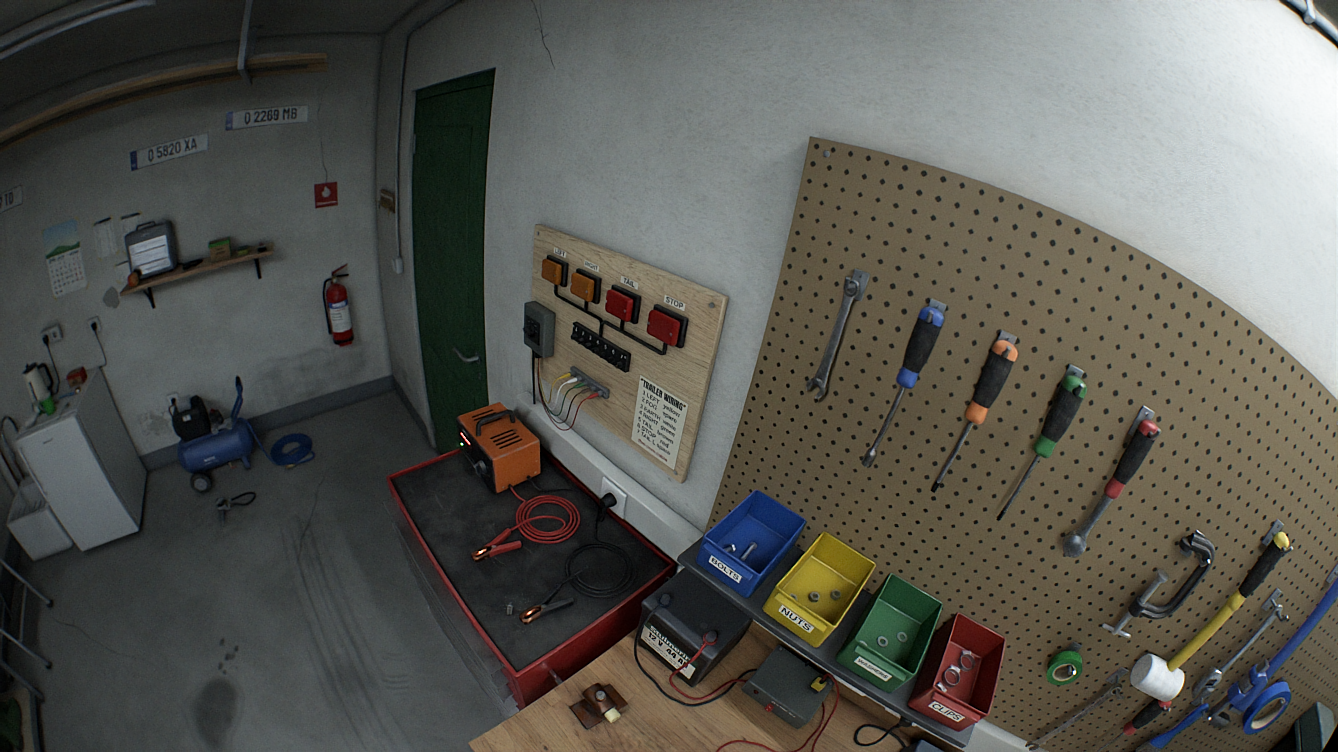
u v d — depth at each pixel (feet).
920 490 1.771
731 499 2.638
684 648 2.335
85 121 1.939
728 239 2.279
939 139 1.412
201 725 1.999
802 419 2.153
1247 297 0.566
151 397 4.749
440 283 5.593
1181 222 0.761
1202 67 0.445
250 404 6.746
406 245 6.308
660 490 3.234
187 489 5.073
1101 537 1.135
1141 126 0.778
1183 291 0.782
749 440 2.427
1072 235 1.091
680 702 2.325
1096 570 1.147
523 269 3.795
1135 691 0.858
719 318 2.390
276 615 4.049
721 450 2.703
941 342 1.579
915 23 1.283
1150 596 0.910
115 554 3.033
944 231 1.458
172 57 2.921
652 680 2.460
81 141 2.027
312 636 4.044
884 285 1.699
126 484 3.713
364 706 3.498
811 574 2.157
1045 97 1.038
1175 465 0.866
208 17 2.468
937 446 1.678
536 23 2.869
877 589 1.986
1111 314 1.037
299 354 7.388
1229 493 0.635
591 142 2.795
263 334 6.593
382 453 7.670
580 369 3.439
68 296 2.689
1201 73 0.462
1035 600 1.379
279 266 6.417
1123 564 1.042
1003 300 1.354
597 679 2.424
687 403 2.721
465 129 4.162
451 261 5.129
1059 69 0.948
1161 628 0.827
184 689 2.246
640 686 2.420
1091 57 0.825
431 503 3.309
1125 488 1.051
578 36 2.603
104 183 2.794
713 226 2.322
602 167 2.786
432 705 3.854
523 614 2.559
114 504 3.193
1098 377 1.115
